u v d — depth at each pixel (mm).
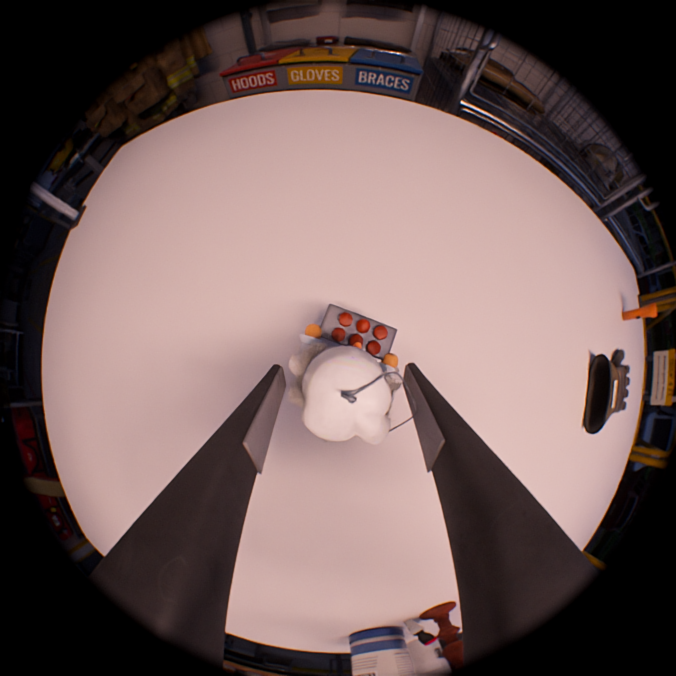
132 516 164
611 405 154
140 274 195
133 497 169
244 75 316
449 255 207
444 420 59
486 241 211
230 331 194
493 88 256
